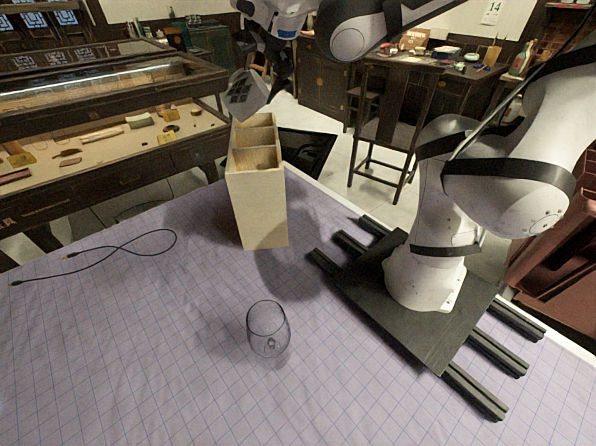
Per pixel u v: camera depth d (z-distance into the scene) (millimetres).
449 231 456
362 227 840
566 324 1299
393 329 565
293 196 960
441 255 469
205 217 883
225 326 611
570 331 1402
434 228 465
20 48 2858
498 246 1836
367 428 472
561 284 1139
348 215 882
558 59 335
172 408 497
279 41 494
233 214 892
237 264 739
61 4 2844
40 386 526
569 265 1390
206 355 565
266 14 438
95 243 803
